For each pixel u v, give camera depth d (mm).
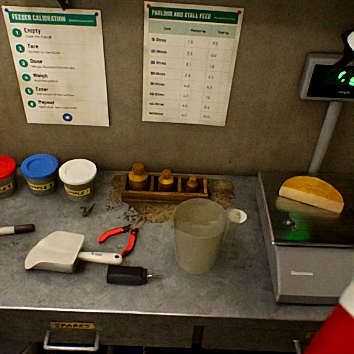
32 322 904
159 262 937
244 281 906
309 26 904
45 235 986
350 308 377
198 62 960
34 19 904
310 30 909
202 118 1055
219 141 1108
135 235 984
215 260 947
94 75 987
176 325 899
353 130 1075
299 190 938
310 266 857
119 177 1150
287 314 849
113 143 1120
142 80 997
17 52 954
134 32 921
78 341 953
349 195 976
